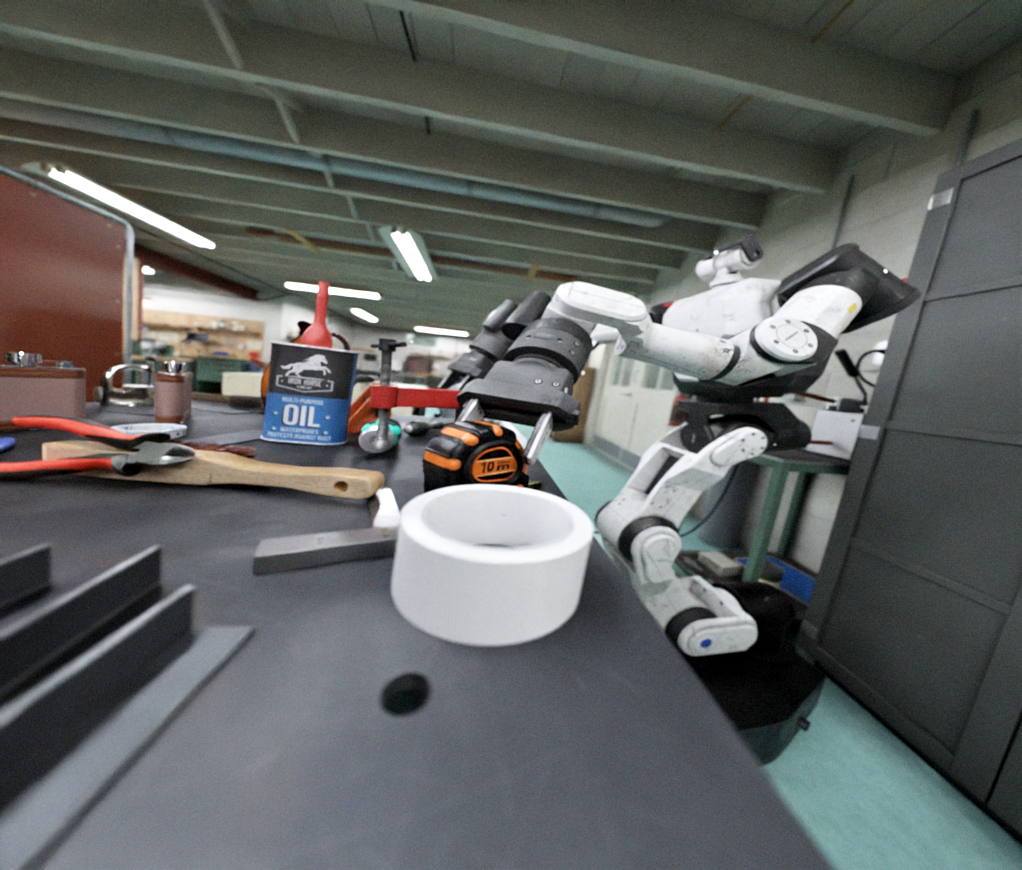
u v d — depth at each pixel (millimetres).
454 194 2156
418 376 6880
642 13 1046
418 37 1256
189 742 97
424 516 173
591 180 1866
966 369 758
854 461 943
